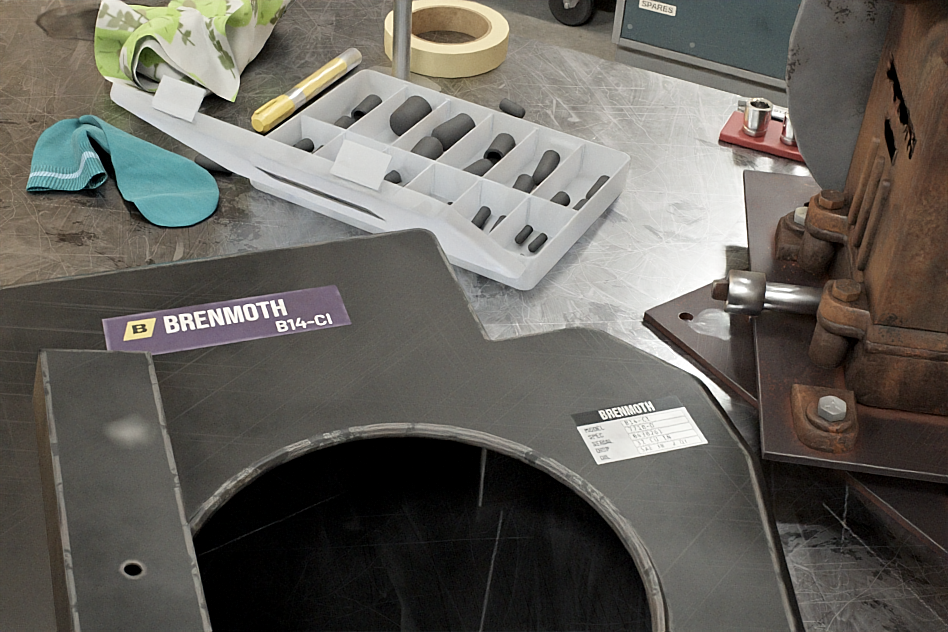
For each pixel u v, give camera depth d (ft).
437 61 3.682
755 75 9.418
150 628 1.550
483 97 3.631
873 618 2.233
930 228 2.196
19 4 3.962
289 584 2.234
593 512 2.400
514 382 2.048
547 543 2.335
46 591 1.681
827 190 2.656
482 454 2.319
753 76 9.429
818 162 2.748
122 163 3.209
